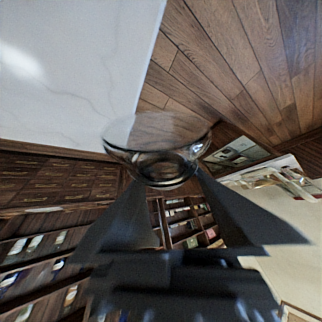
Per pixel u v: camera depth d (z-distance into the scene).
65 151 1.182
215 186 0.065
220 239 1.627
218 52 0.595
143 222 0.092
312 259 1.463
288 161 0.678
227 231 0.063
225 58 0.626
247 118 1.154
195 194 2.081
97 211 1.281
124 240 0.066
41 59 0.093
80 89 0.118
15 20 0.074
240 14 0.482
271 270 1.782
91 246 0.051
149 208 1.645
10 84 0.105
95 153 1.309
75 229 1.075
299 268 1.543
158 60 0.586
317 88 0.932
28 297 0.692
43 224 0.995
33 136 0.167
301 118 1.316
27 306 0.656
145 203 0.105
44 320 0.694
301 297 1.486
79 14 0.075
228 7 0.459
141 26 0.085
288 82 0.834
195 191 2.174
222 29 0.516
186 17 0.466
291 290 1.570
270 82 0.810
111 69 0.106
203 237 1.581
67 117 0.146
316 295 1.391
